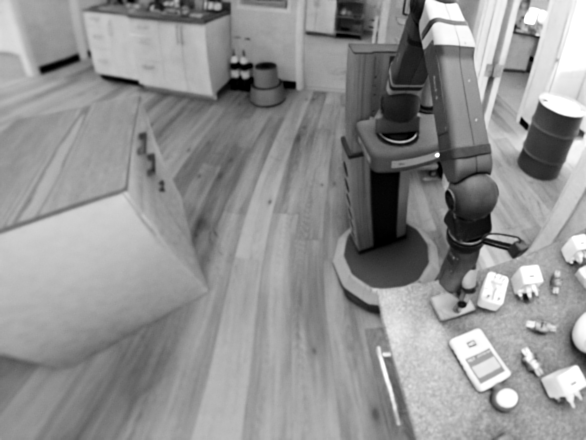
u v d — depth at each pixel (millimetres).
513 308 370
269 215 1032
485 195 302
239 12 1968
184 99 1456
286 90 2436
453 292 301
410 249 1007
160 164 571
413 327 293
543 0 5812
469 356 242
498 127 2984
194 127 1267
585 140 3075
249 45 2127
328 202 1338
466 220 313
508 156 2435
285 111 2079
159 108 1144
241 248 733
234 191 1032
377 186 853
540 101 2135
